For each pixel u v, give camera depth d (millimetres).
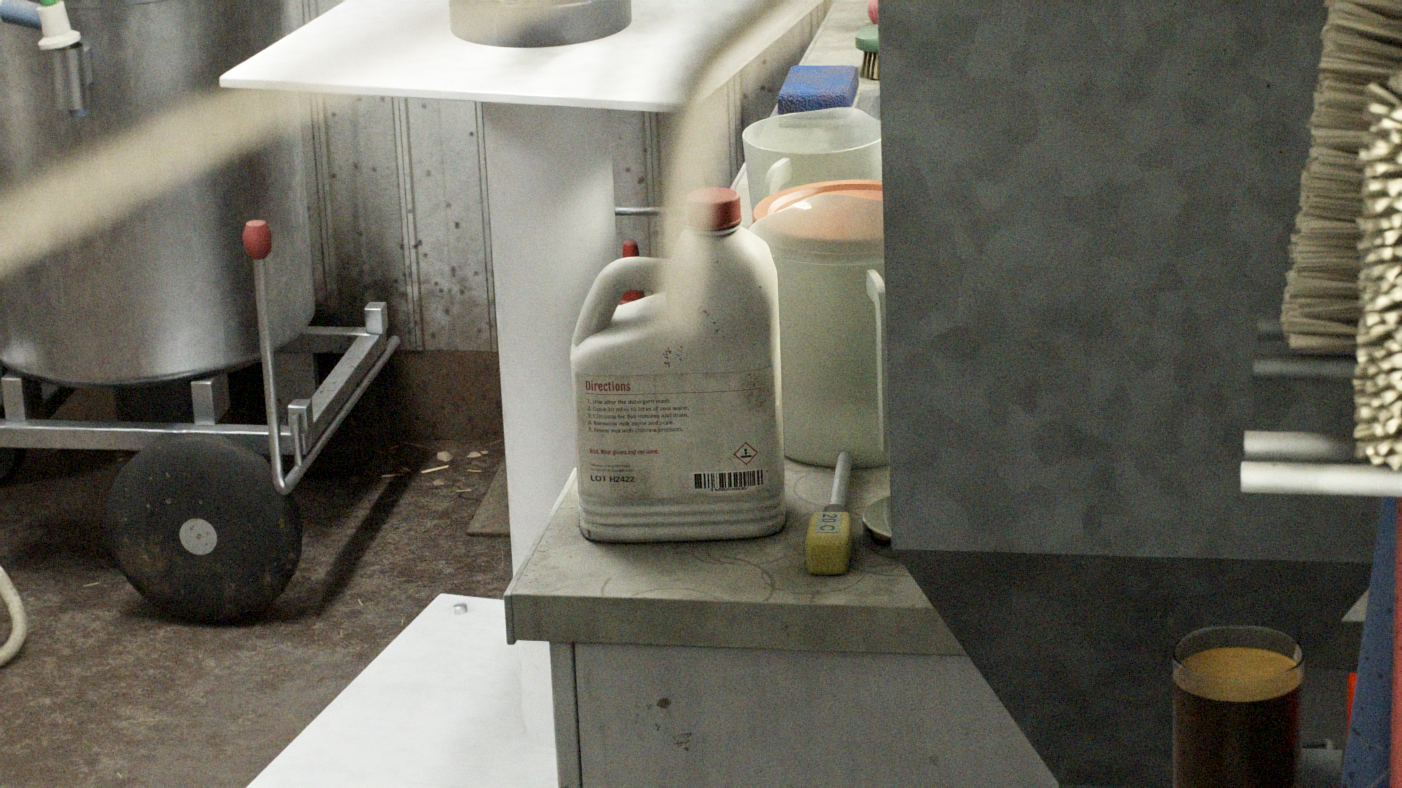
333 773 4342
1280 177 1944
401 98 5208
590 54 4009
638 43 4043
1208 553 2025
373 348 5064
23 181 4681
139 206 4668
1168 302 1979
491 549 4995
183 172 4672
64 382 4774
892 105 1968
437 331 5328
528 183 4133
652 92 3857
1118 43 1934
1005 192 1974
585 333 2629
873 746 2582
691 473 2628
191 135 92
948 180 1977
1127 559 2037
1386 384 1117
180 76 4632
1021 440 2021
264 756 4423
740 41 111
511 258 4178
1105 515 2028
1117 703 2173
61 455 5396
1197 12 1921
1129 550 2033
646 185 5192
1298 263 1197
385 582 4904
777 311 2611
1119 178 1960
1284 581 2037
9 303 4768
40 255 4709
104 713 4556
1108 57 1938
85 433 4800
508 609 2583
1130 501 2022
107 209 4665
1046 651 2132
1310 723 2517
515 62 3992
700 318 2590
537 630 2584
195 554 4748
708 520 2641
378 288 5321
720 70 111
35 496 5249
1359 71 1172
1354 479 1124
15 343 4785
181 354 4746
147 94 4623
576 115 4113
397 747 4401
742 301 2586
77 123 4628
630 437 2620
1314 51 1917
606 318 2626
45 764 4428
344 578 4923
